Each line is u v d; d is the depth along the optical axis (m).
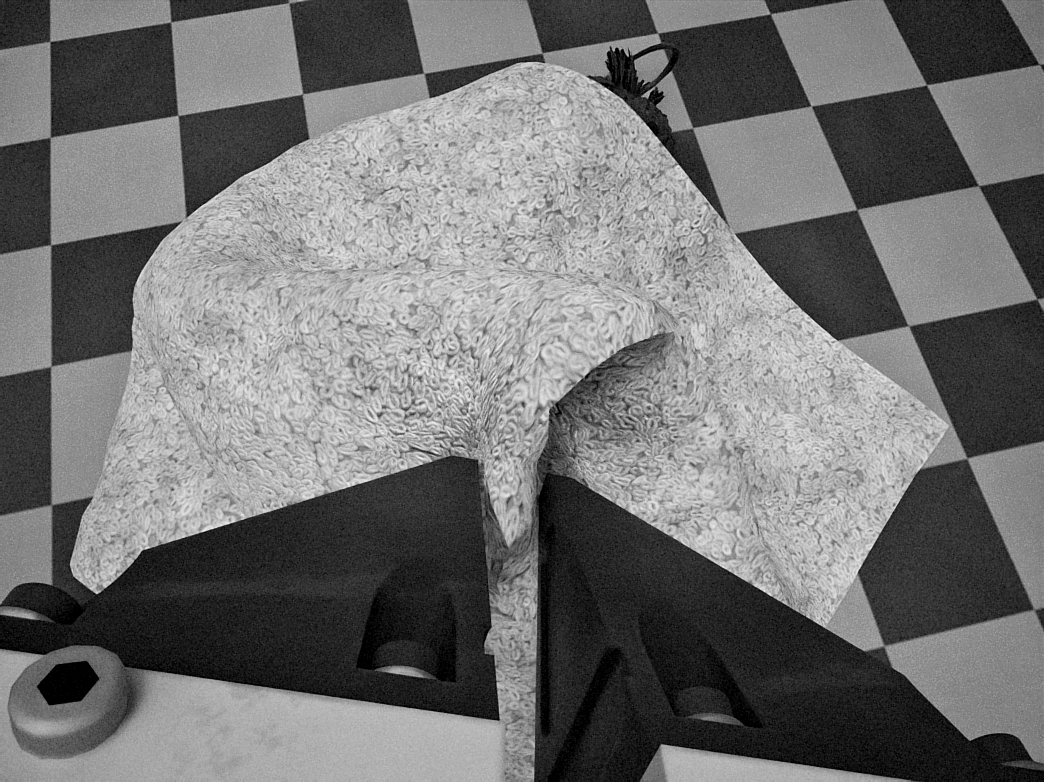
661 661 0.071
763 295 0.187
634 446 0.127
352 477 0.123
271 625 0.058
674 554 0.093
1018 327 0.197
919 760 0.059
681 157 0.216
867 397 0.185
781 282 0.202
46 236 0.206
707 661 0.070
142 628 0.054
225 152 0.216
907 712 0.067
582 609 0.079
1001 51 0.230
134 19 0.234
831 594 0.169
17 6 0.235
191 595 0.060
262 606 0.060
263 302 0.127
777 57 0.229
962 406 0.190
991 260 0.204
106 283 0.201
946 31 0.233
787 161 0.216
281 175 0.167
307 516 0.080
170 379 0.142
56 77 0.226
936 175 0.214
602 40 0.231
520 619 0.111
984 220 0.209
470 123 0.167
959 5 0.236
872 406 0.185
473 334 0.110
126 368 0.193
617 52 0.200
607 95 0.168
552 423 0.131
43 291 0.200
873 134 0.219
